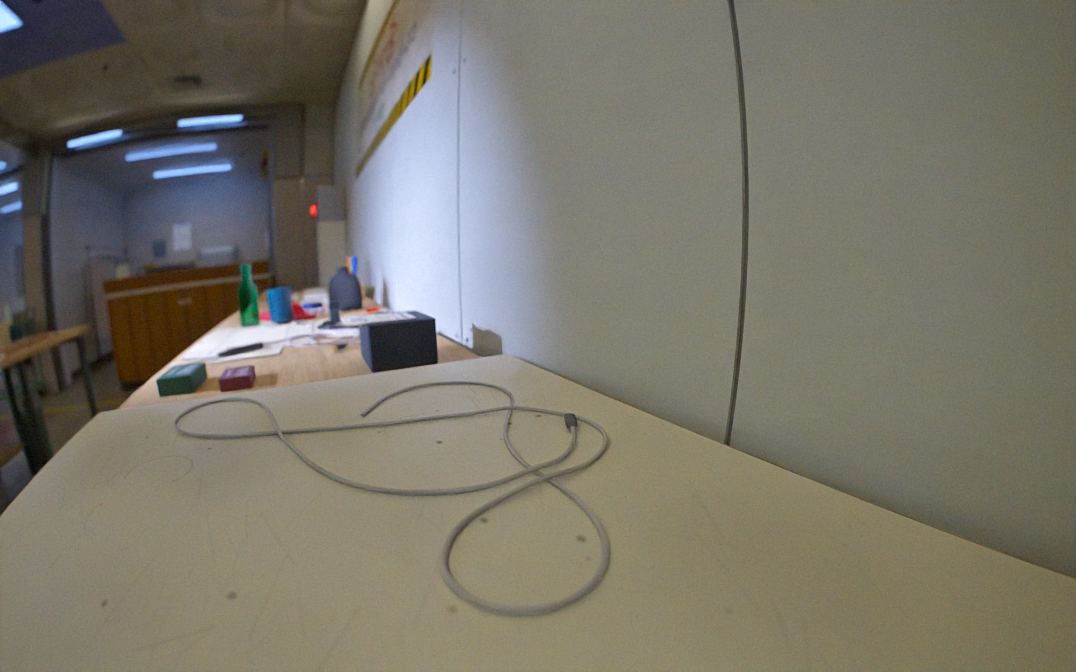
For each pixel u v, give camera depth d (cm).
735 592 16.0
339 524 21.3
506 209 62.9
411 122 105.7
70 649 6.7
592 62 41.4
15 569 8.2
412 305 119.1
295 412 38.1
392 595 16.4
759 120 26.7
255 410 38.0
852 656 10.8
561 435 34.4
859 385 23.4
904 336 20.3
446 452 31.2
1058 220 10.0
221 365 63.1
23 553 9.6
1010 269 13.5
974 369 16.2
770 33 23.7
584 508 23.4
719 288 32.9
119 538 15.2
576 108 45.2
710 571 17.7
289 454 29.3
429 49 88.8
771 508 22.2
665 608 15.7
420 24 94.7
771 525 20.6
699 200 33.2
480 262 73.5
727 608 15.2
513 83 56.5
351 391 45.2
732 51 27.0
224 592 14.3
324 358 68.7
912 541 16.3
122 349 254.3
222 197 512.1
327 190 256.0
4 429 137.9
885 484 21.7
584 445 32.5
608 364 46.8
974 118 13.3
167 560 15.1
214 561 16.2
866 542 17.4
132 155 296.8
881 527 18.3
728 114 28.9
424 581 17.5
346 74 263.2
